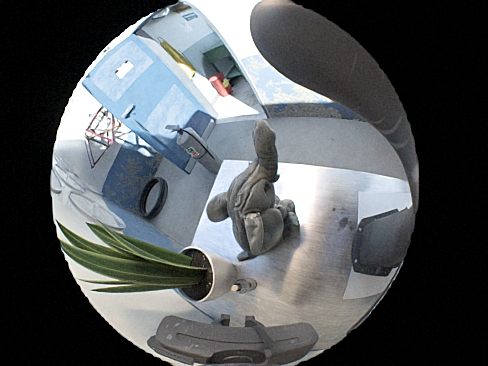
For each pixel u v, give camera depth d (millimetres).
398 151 54
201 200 1822
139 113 1369
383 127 60
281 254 394
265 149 267
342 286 267
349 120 1295
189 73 2082
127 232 962
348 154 1190
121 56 888
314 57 62
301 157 1436
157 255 297
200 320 357
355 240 290
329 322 226
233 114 2255
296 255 373
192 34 1863
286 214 380
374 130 1087
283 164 510
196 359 75
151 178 2602
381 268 180
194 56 2079
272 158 281
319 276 315
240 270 427
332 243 337
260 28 67
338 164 1213
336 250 322
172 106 1690
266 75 1299
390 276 163
